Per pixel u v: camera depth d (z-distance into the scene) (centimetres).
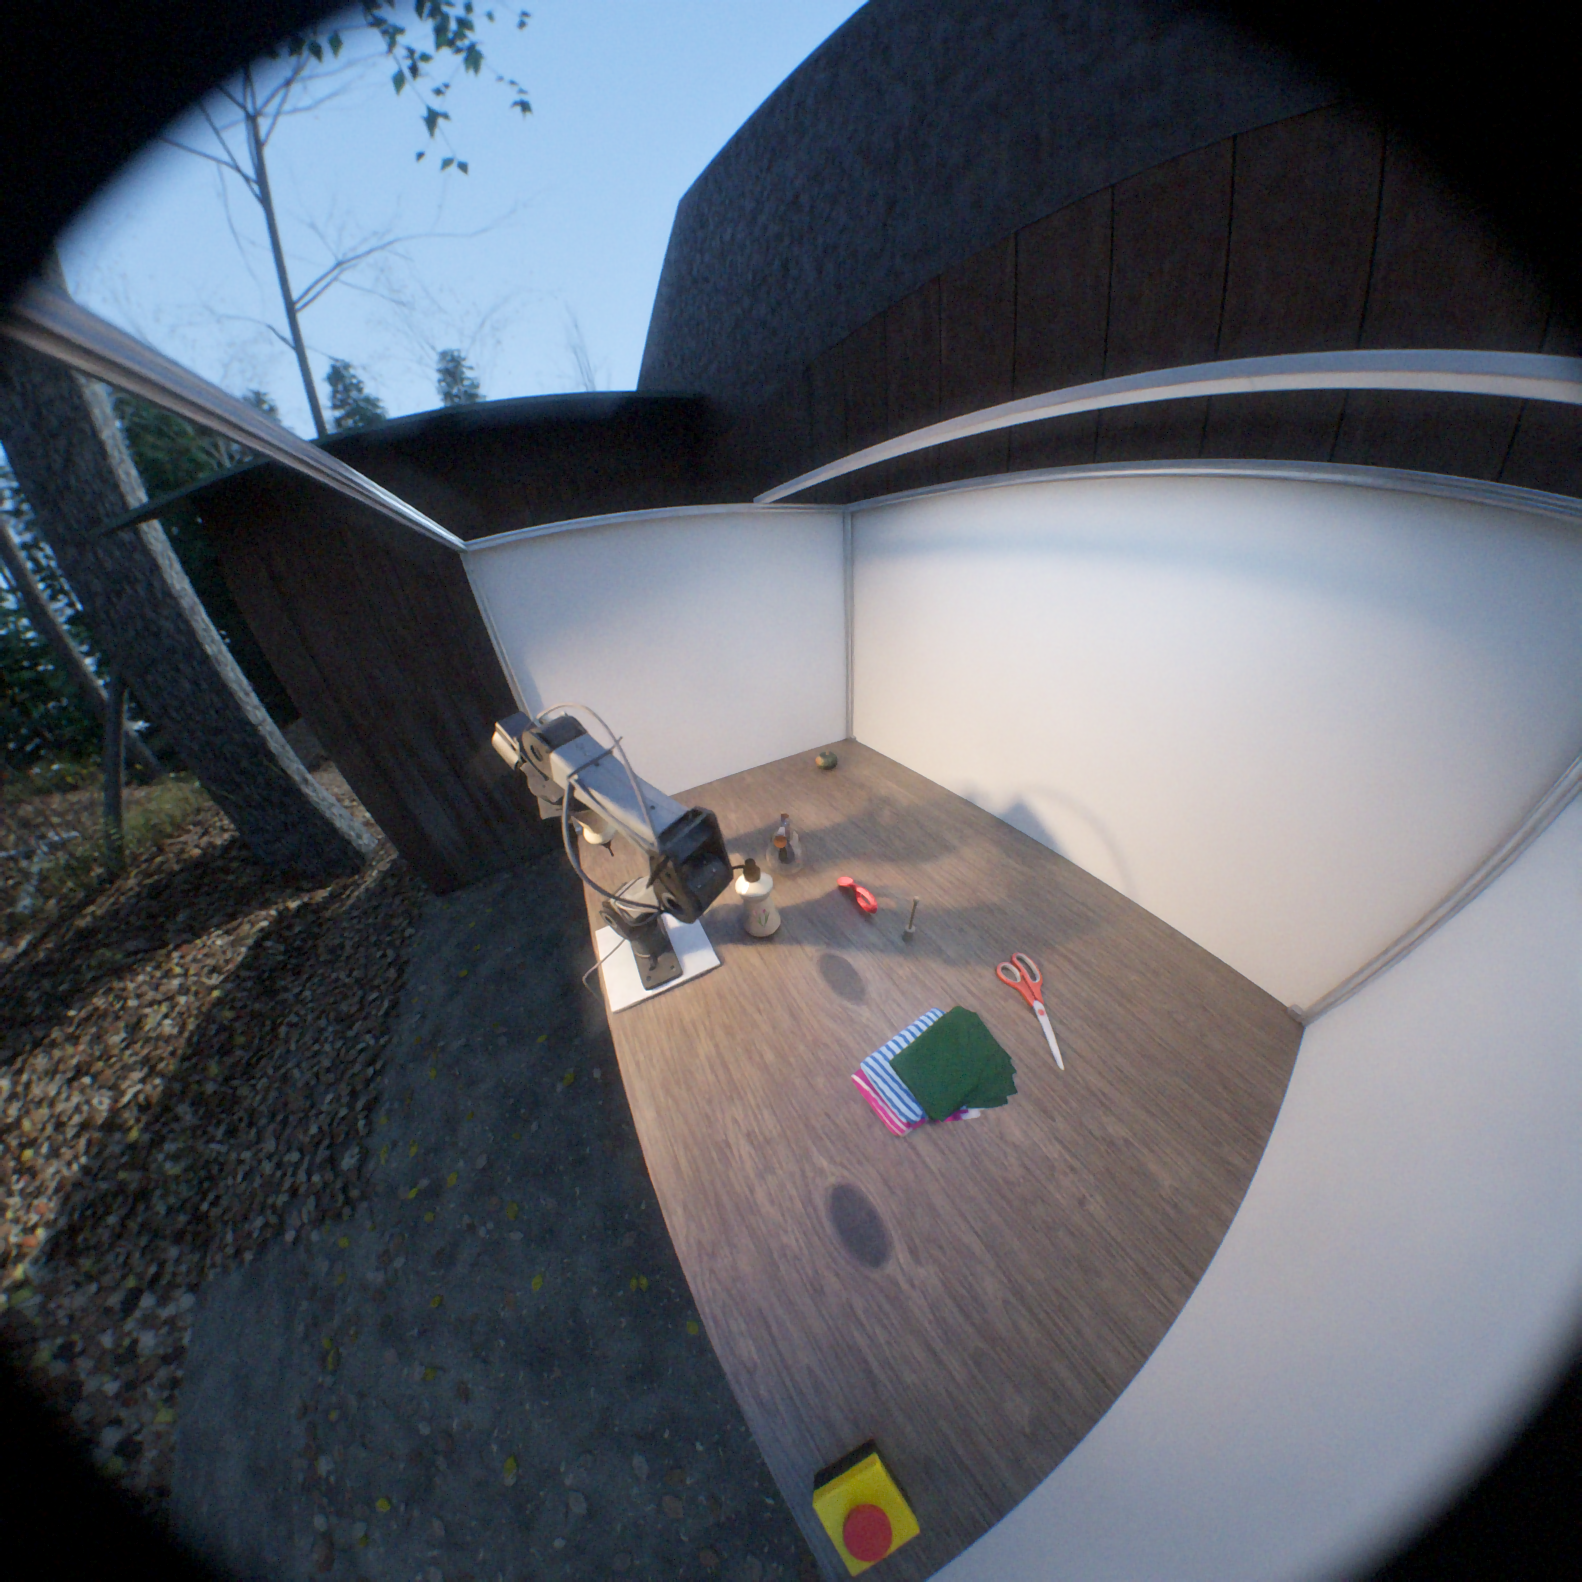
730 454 137.1
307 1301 52.2
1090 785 69.1
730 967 66.4
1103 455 45.1
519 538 62.7
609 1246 83.8
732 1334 26.4
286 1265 58.9
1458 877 20.2
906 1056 48.4
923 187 33.0
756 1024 57.3
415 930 194.5
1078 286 31.1
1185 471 32.8
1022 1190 34.9
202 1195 69.1
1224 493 31.1
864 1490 13.1
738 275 79.2
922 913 72.4
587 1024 146.8
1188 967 53.7
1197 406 30.5
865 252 50.1
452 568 142.2
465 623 158.5
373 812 173.1
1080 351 37.7
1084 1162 35.7
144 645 109.5
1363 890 31.1
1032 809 84.3
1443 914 21.6
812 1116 45.7
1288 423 23.0
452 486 122.9
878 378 69.7
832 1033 55.2
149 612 106.0
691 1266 31.9
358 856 277.5
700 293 96.9
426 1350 52.8
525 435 126.1
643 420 146.0
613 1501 33.2
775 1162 41.3
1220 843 49.5
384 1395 40.2
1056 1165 36.2
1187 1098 37.9
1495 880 15.9
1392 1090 17.8
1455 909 20.2
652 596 84.8
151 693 122.0
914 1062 47.8
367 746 158.0
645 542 77.0
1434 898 22.9
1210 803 49.4
